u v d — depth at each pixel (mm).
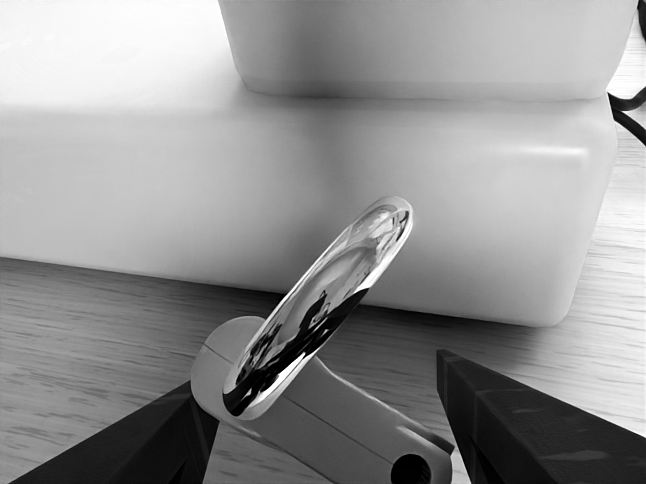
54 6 247
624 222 213
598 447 59
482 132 127
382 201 51
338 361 180
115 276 226
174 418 81
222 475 155
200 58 178
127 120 155
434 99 138
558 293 154
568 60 121
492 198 135
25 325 211
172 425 80
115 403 179
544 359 171
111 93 166
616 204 222
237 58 147
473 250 150
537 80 126
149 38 199
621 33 118
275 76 144
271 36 136
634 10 120
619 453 57
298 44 135
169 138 152
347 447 72
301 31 133
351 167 140
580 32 116
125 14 225
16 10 250
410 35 126
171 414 81
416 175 136
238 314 202
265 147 144
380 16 125
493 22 119
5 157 177
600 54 120
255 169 150
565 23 115
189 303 209
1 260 244
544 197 131
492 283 157
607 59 121
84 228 194
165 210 174
